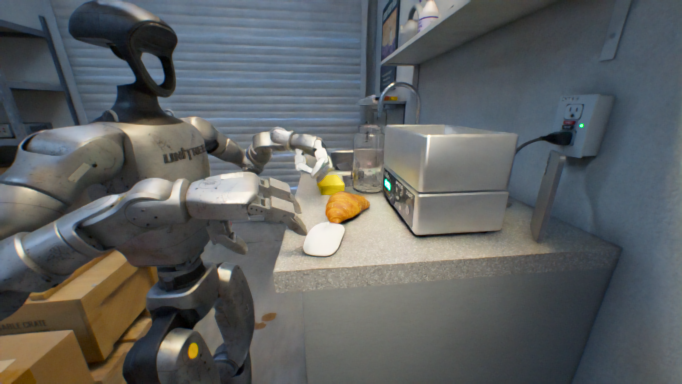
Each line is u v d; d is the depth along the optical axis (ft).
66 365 2.768
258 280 5.609
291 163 8.146
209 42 6.954
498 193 1.510
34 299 2.904
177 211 0.977
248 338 2.516
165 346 1.575
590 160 1.636
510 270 1.424
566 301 1.552
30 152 1.062
